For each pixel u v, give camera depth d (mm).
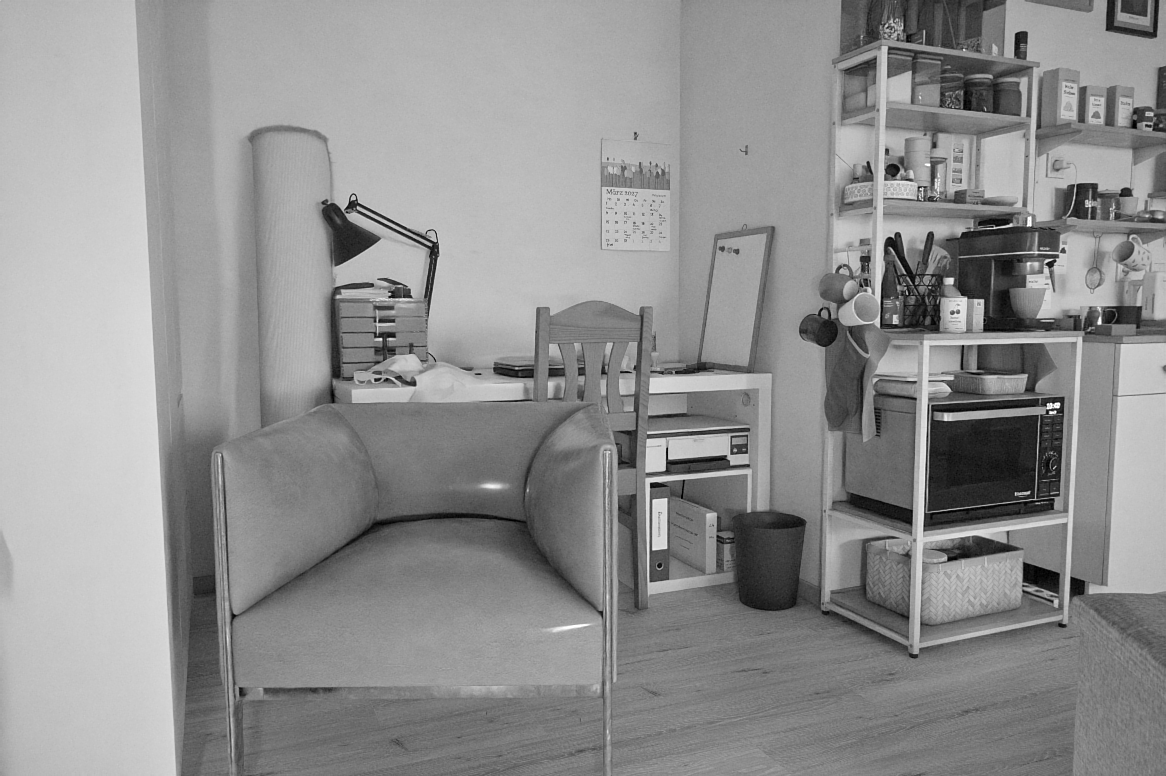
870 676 2271
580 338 2603
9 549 1341
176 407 2205
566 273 3382
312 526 1648
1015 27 2878
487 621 1514
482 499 1989
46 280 1328
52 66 1307
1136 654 1394
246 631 1506
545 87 3283
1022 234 2503
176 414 2186
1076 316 2953
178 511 2045
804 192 2805
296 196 2746
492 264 3264
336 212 2754
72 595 1380
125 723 1426
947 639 2430
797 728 1992
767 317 3020
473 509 1995
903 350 2814
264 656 1507
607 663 1517
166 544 1520
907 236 2779
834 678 2260
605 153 3388
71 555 1374
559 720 2036
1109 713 1512
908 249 2786
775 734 1965
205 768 1830
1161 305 3025
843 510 2654
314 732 1984
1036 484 2521
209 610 2796
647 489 2871
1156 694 1354
